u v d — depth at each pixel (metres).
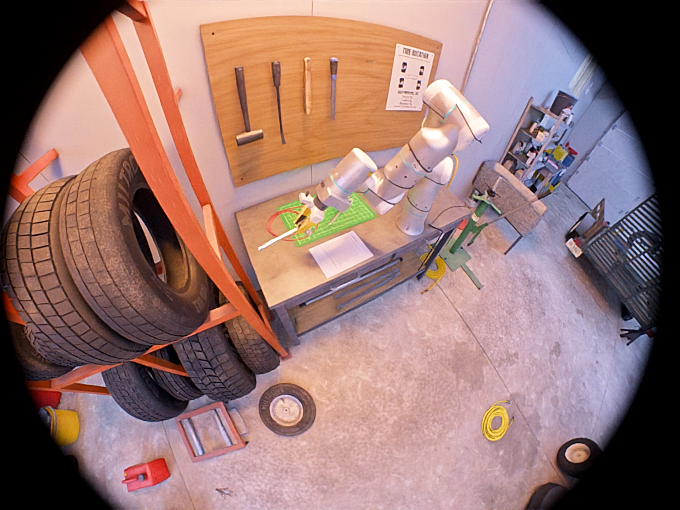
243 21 0.405
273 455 1.098
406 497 0.905
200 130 0.679
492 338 1.632
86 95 0.308
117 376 0.621
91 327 0.266
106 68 0.107
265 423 1.166
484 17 0.608
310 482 0.992
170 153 0.671
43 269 0.187
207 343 0.797
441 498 0.867
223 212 1.070
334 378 1.471
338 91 0.816
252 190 1.068
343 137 1.054
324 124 0.940
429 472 1.012
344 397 1.391
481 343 1.611
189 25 0.344
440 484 0.939
